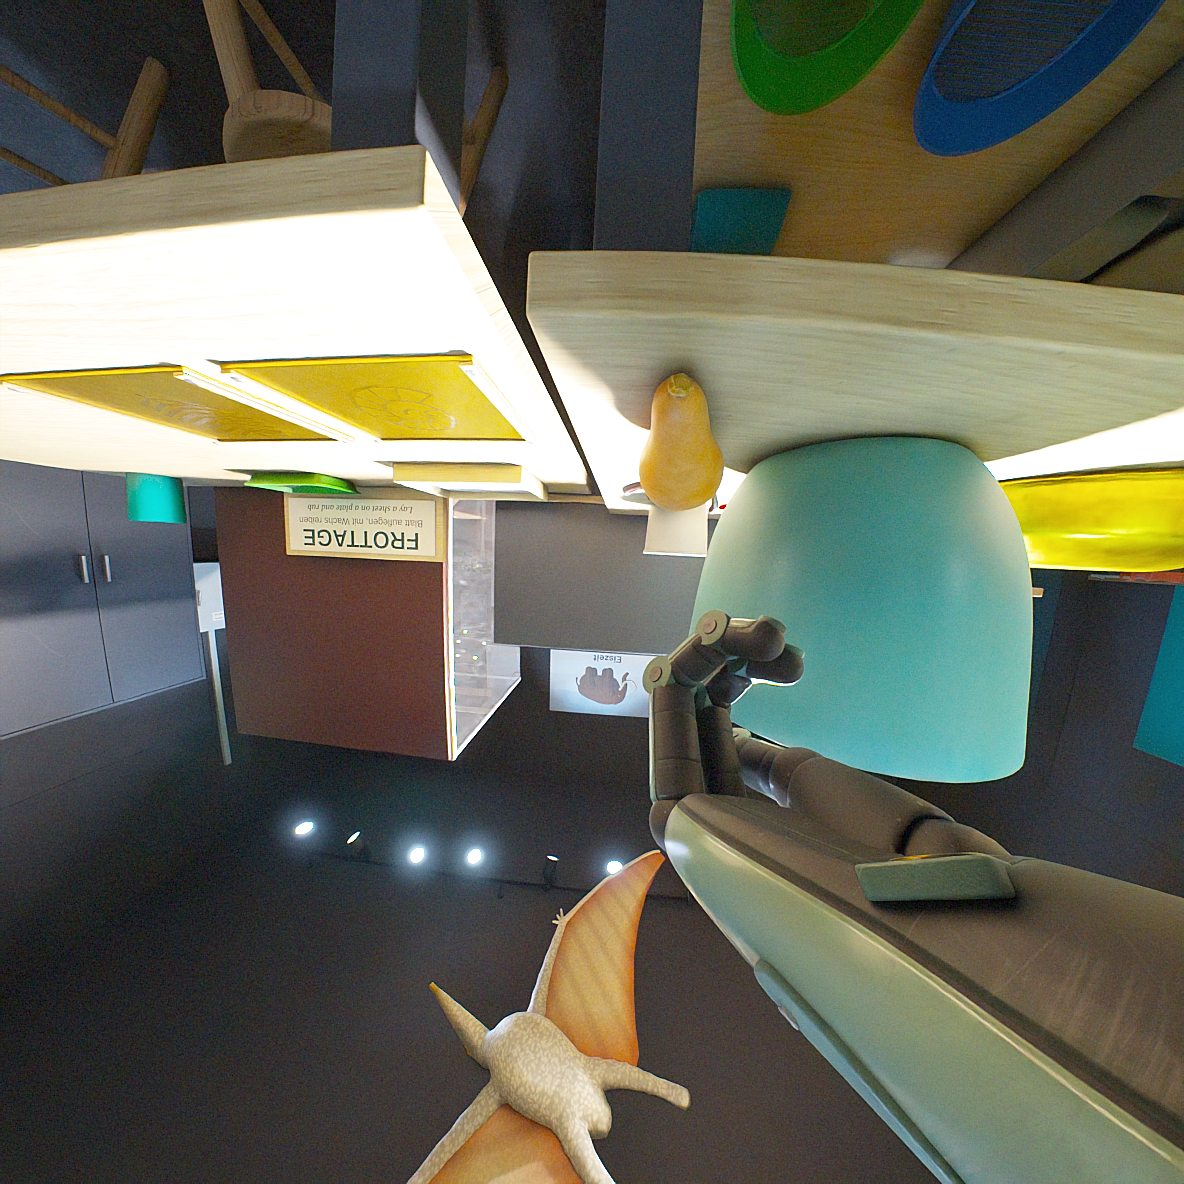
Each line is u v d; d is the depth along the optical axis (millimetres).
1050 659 2251
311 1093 1336
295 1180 1113
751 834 51
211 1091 1298
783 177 443
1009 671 189
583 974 1158
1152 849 1678
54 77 446
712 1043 1609
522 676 3611
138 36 412
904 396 173
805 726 216
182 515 772
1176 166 284
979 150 352
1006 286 120
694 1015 1724
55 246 138
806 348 142
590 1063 858
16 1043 1330
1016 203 438
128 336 210
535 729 3681
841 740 204
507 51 446
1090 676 2022
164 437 439
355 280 167
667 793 78
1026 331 122
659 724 92
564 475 638
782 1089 1446
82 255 144
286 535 854
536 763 3733
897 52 309
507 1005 1726
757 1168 1220
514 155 589
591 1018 1000
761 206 464
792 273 124
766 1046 1599
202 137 543
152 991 1593
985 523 191
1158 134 296
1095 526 266
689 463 204
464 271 165
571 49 443
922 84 304
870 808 58
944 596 187
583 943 1288
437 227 139
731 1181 1188
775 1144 1282
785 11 290
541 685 3613
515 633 919
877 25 283
